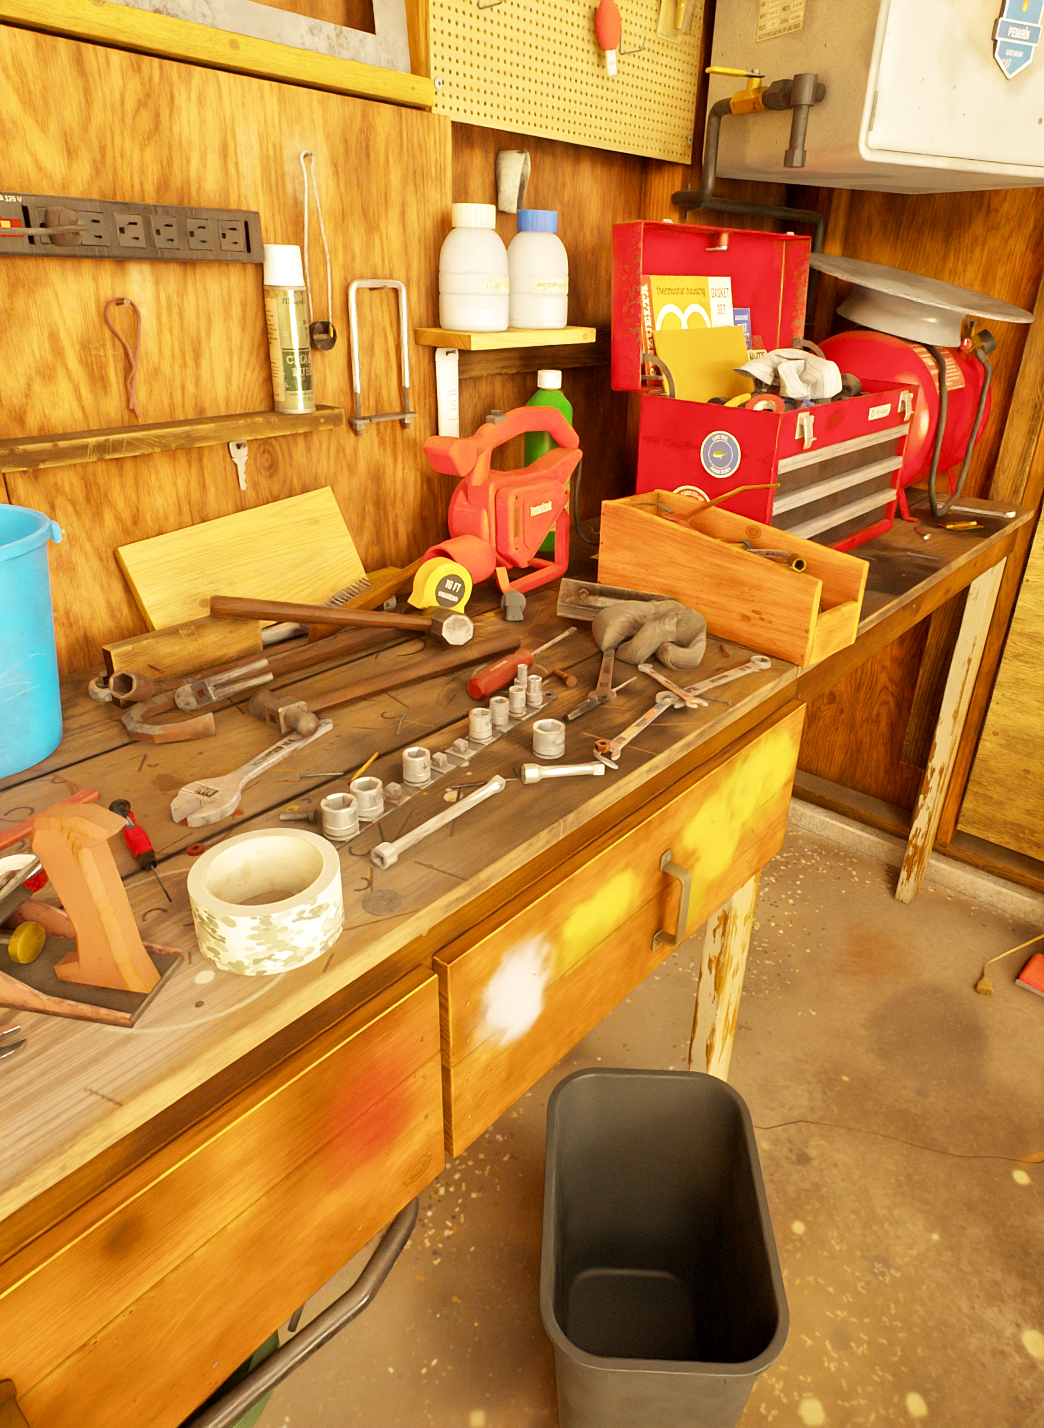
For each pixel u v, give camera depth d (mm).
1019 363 1887
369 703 941
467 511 1205
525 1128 1578
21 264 832
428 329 1198
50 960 578
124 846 703
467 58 1145
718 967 1259
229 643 985
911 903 2181
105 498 954
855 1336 1291
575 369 1635
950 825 2222
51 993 553
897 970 1970
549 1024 849
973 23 1222
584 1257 1338
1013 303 1859
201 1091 556
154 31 851
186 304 959
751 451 1209
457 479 1487
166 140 896
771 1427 1187
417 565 1194
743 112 1345
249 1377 747
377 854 691
